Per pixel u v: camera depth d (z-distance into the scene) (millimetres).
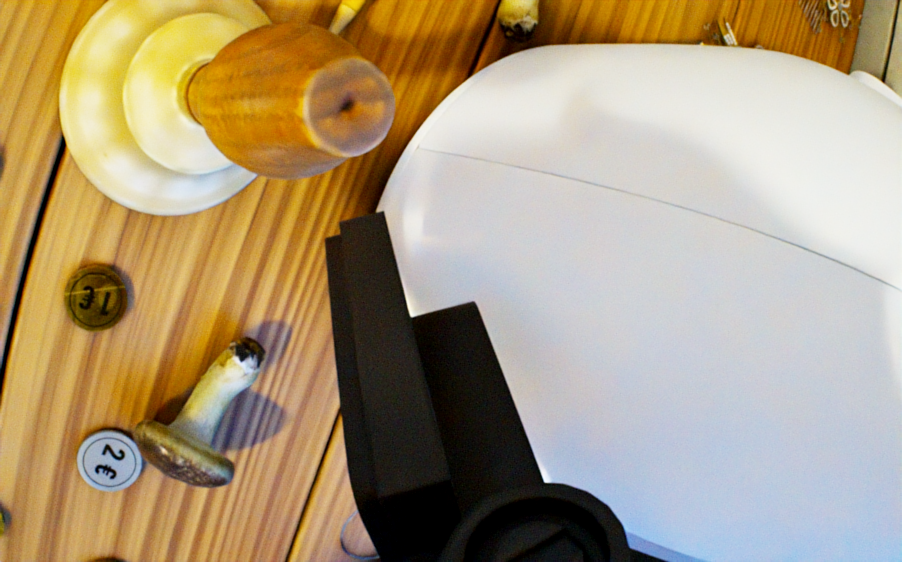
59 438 216
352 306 61
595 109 188
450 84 265
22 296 200
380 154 258
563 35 287
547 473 174
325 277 259
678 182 152
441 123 244
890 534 105
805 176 131
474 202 205
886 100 141
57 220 201
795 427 118
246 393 253
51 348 209
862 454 109
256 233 240
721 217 140
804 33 383
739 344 128
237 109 91
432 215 221
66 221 202
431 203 224
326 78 80
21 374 204
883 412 107
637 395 145
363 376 54
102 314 214
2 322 197
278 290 250
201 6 188
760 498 122
